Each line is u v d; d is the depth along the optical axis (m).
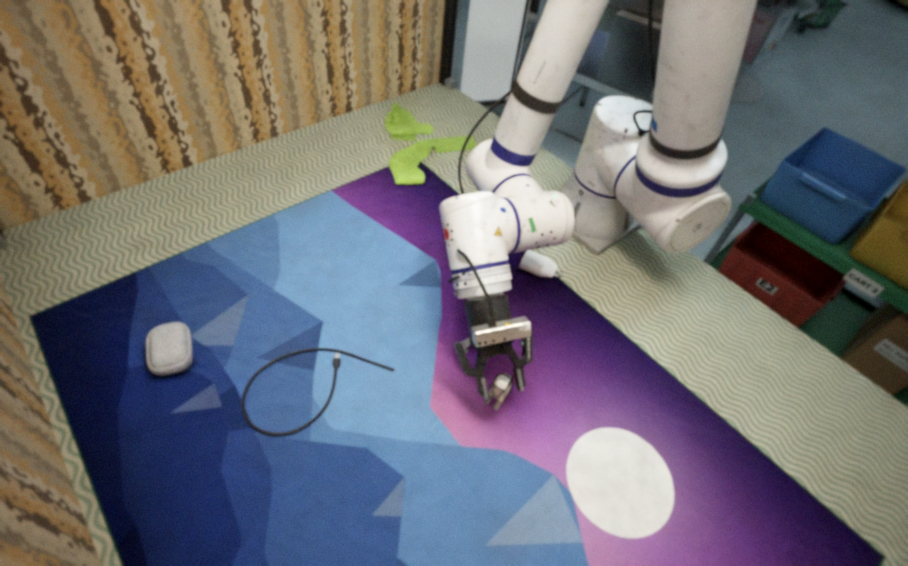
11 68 0.924
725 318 1.115
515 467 0.853
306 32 1.264
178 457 0.811
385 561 0.742
